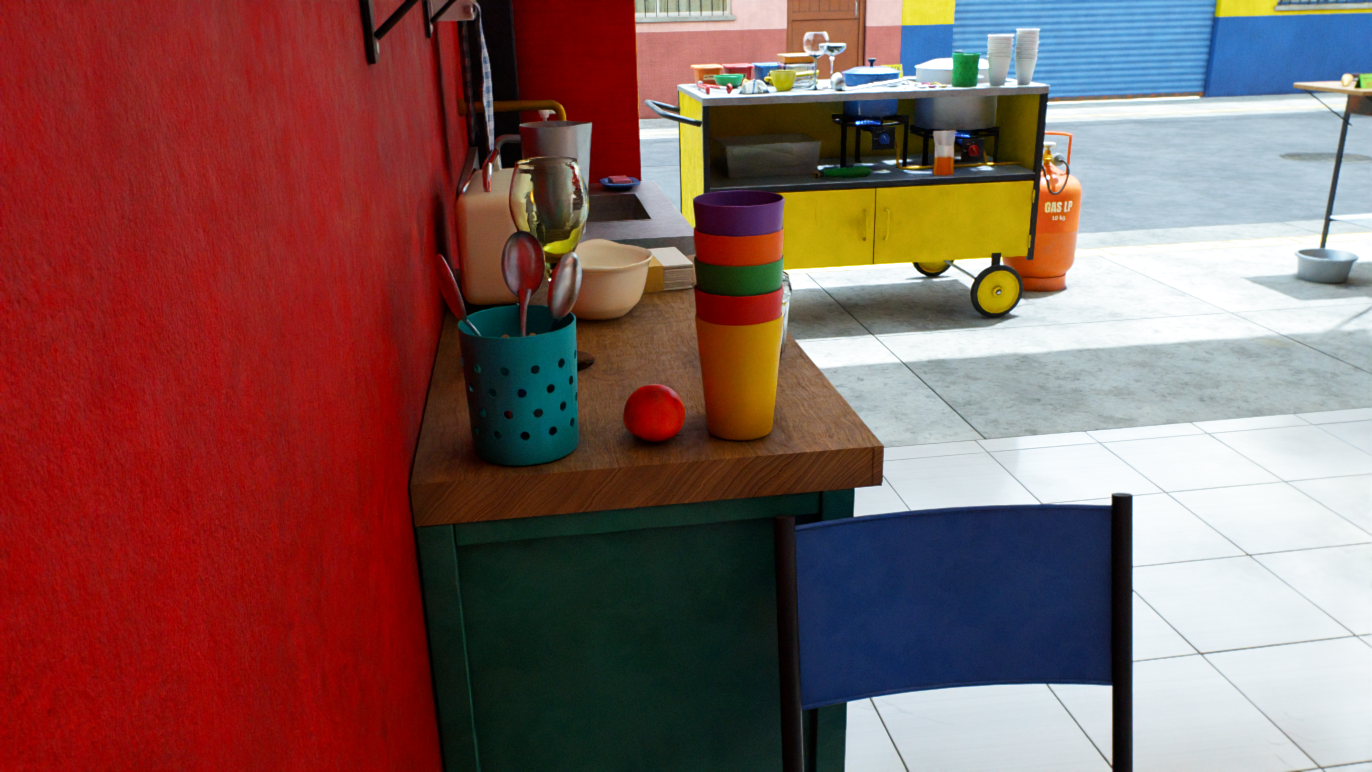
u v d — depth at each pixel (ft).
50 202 0.884
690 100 13.840
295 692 1.575
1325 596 7.639
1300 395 11.363
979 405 11.290
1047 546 3.188
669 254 5.115
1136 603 7.603
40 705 0.804
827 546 3.112
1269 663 6.901
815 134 15.301
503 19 7.653
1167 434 10.456
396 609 2.633
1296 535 8.489
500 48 7.716
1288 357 12.524
